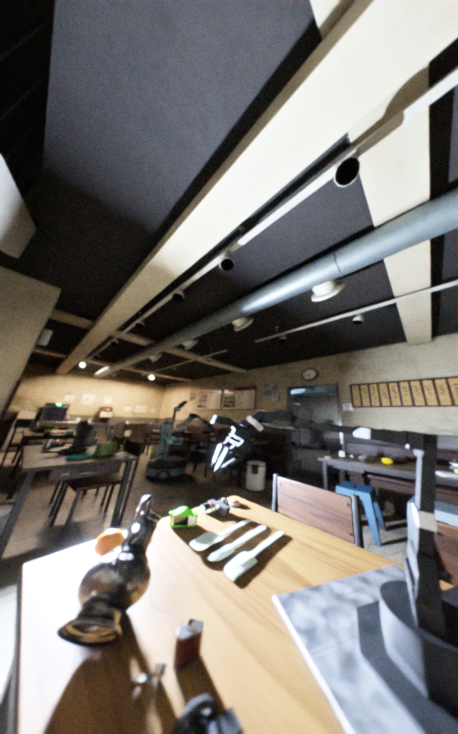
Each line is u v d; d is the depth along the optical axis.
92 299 2.151
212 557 0.506
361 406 2.970
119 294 1.799
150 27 0.631
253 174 0.833
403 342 2.870
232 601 0.395
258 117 0.808
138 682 0.265
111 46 0.667
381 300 1.943
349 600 0.400
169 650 0.307
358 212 1.150
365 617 0.359
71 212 1.226
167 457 3.320
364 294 1.865
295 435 8.240
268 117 0.706
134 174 1.018
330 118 0.671
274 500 0.913
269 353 3.602
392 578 0.464
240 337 2.963
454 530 0.531
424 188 0.970
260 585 0.436
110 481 1.657
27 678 0.267
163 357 4.140
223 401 5.062
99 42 0.660
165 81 0.731
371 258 1.200
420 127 0.774
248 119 0.814
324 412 7.741
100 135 0.881
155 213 1.209
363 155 0.861
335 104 0.641
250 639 0.328
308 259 1.496
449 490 1.889
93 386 5.934
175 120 0.826
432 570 0.305
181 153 0.929
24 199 2.203
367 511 1.655
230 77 0.716
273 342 3.093
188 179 1.029
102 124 0.847
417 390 2.589
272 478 3.171
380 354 3.021
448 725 0.233
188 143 0.894
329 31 0.593
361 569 0.499
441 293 1.803
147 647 0.310
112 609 0.310
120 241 1.415
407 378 2.710
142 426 6.142
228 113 0.801
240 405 4.620
